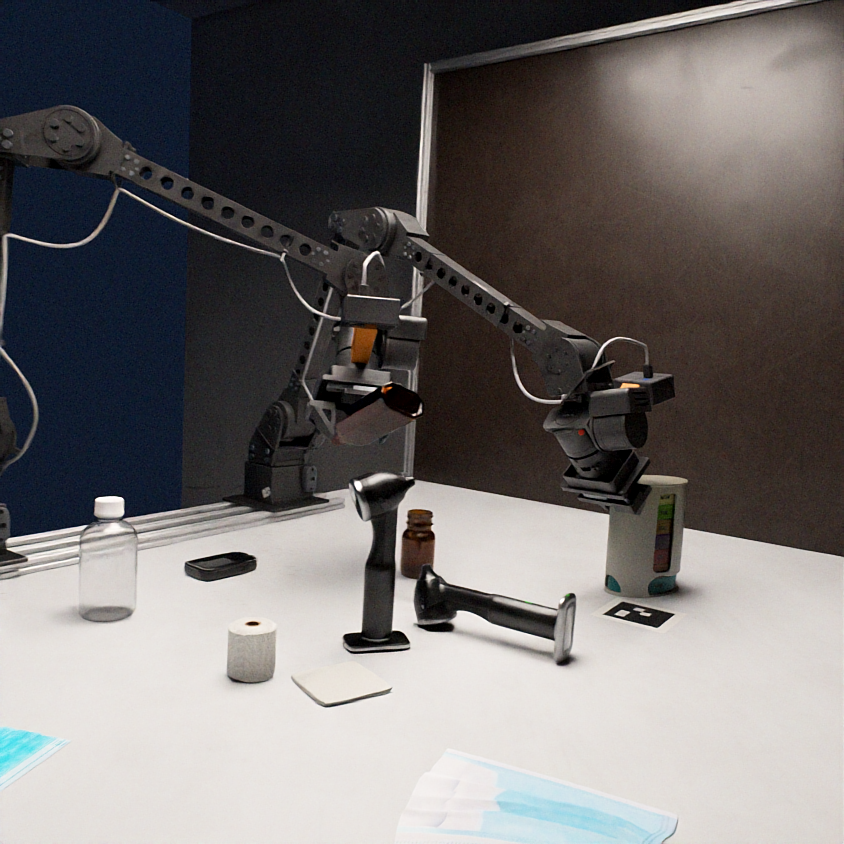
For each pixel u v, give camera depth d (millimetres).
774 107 1407
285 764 622
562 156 1646
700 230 1491
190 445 4044
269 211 3648
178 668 786
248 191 3716
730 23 1443
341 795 584
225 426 3891
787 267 1407
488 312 1130
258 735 664
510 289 1732
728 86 1450
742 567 1274
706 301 1491
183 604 968
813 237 1381
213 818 550
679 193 1510
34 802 558
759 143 1424
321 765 623
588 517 1587
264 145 3643
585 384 981
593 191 1610
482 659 847
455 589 917
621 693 782
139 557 1153
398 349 1088
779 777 643
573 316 1649
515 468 1747
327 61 3409
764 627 997
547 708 741
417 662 830
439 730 689
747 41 1428
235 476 3870
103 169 998
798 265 1396
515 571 1182
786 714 757
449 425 1844
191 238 3956
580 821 553
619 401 954
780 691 809
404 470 1904
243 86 3698
